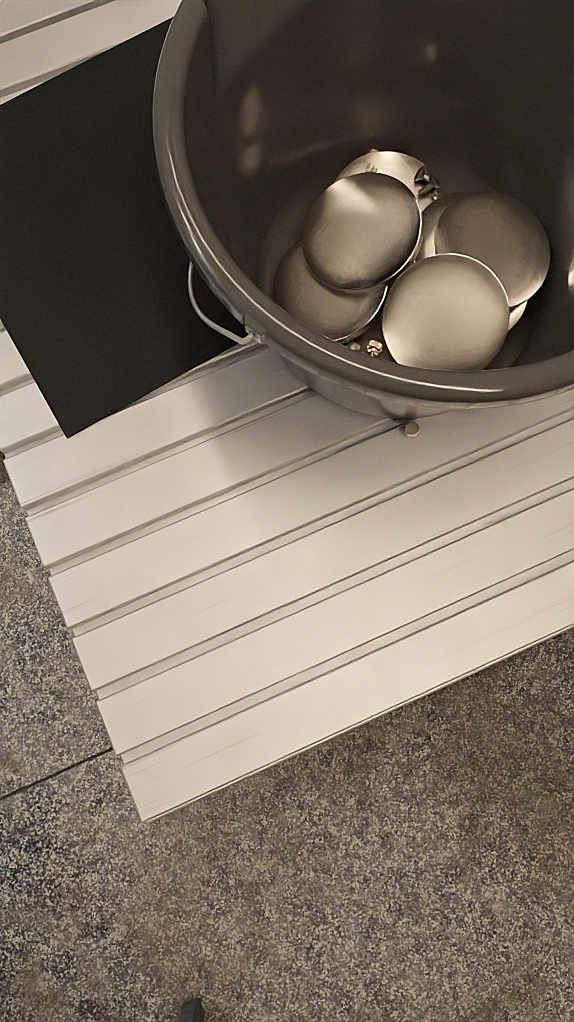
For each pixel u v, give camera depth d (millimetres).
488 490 638
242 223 582
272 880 1290
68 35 718
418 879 1290
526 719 1336
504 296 585
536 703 1341
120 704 608
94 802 1314
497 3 524
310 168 647
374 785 1317
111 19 721
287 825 1306
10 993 1260
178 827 1306
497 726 1334
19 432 649
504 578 625
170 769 599
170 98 426
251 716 606
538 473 641
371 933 1275
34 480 641
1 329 678
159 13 722
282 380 656
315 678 612
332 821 1307
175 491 639
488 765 1323
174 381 665
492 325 591
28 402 653
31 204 683
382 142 652
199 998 1258
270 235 655
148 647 616
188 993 1259
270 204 632
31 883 1290
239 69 499
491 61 564
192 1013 1203
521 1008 1254
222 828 1305
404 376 401
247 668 613
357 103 607
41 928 1278
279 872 1292
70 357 657
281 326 404
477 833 1303
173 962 1268
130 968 1266
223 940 1274
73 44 716
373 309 611
